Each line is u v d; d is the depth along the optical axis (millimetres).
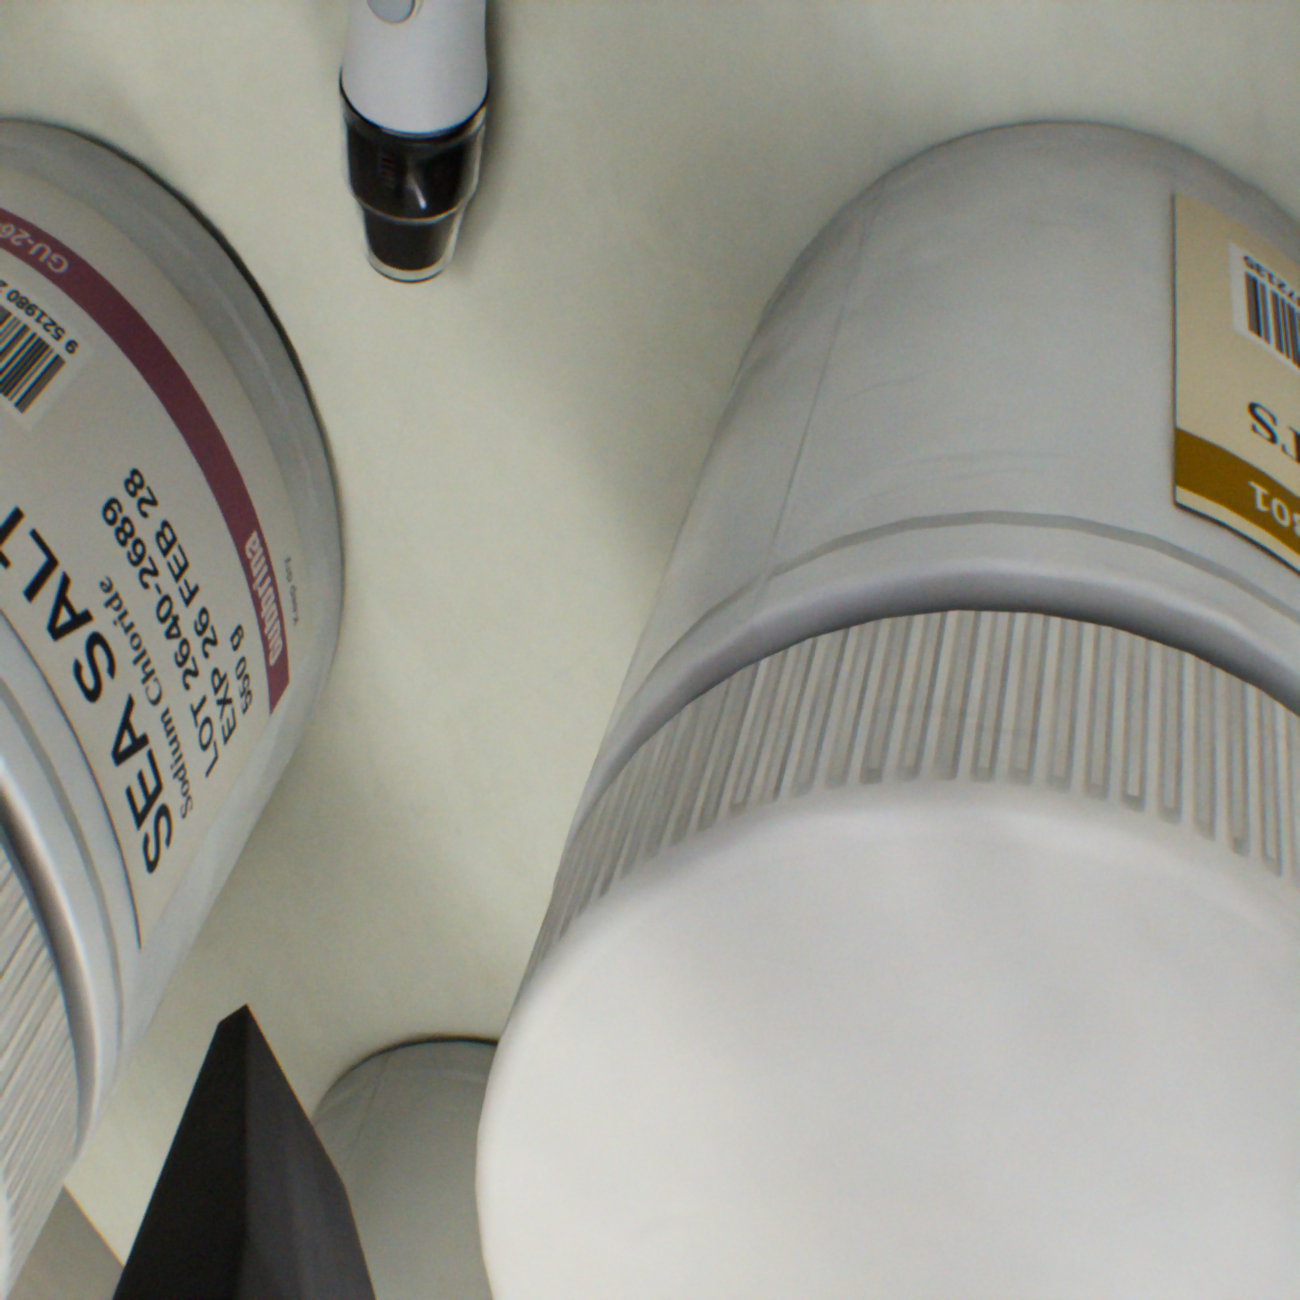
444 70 192
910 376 156
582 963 131
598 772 153
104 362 205
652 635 162
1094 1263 131
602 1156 142
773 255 209
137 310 212
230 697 216
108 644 193
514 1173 146
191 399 214
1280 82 180
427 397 233
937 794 115
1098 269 162
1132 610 129
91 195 219
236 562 217
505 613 247
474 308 225
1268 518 138
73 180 220
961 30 189
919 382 154
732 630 142
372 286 228
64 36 223
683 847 125
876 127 198
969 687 122
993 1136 128
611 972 131
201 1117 71
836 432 155
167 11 217
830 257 190
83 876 187
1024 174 179
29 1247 191
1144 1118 123
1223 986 115
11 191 214
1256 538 135
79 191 219
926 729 120
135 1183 343
